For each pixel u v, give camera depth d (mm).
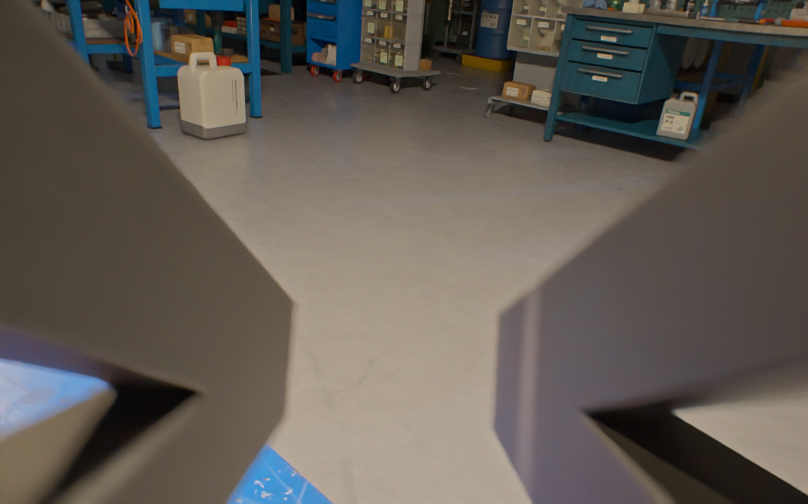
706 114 5572
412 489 1257
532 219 2812
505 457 1365
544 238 2605
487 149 3979
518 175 3472
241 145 3544
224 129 3643
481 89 6305
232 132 3700
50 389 322
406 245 2409
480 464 1338
